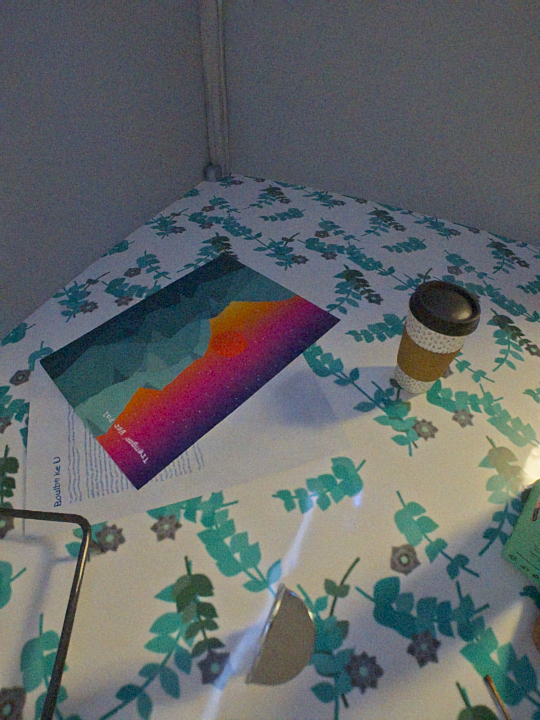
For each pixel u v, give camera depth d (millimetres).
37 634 229
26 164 381
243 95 629
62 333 436
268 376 389
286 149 671
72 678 213
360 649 227
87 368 397
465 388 377
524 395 370
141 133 528
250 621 241
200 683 214
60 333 436
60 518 257
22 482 308
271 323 443
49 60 355
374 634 233
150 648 228
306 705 206
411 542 276
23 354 413
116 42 421
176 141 609
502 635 227
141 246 564
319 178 685
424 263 533
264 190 697
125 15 416
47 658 220
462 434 340
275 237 577
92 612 242
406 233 592
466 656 220
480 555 265
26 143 371
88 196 483
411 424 350
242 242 567
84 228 497
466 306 303
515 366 397
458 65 462
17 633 229
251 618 242
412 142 566
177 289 489
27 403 366
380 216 630
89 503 297
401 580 257
